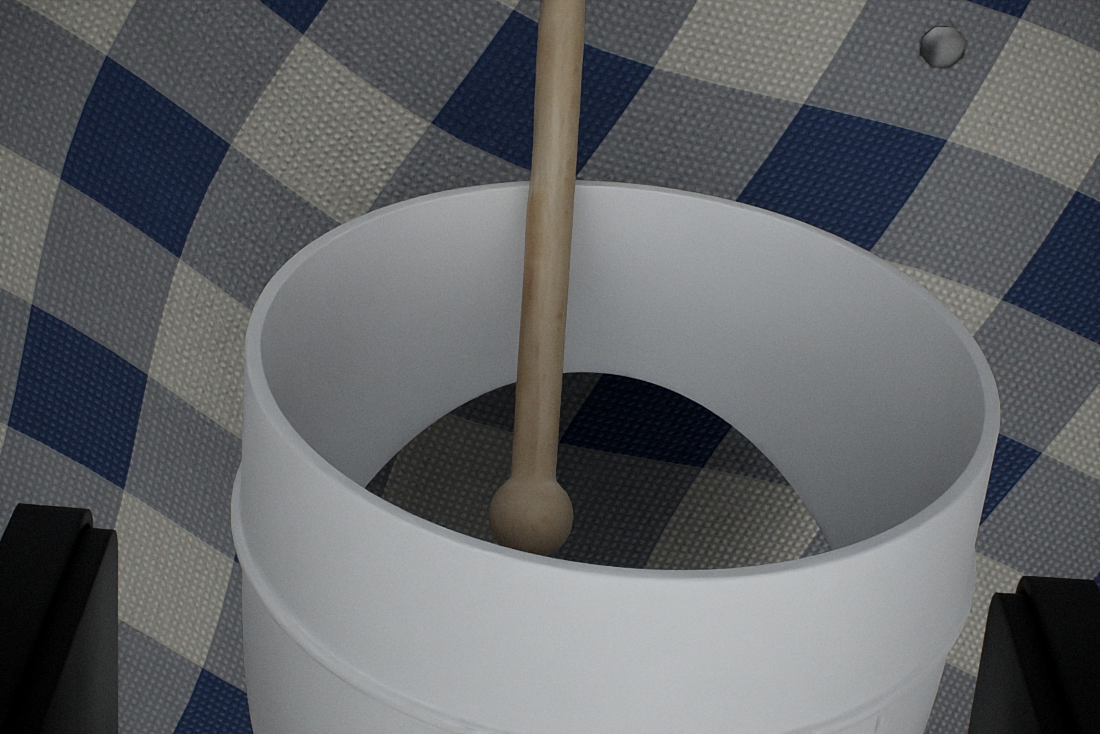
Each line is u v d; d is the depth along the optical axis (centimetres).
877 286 37.3
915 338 36.8
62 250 44.7
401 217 37.5
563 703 31.2
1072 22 42.3
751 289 38.9
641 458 46.8
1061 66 42.7
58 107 43.3
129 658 48.6
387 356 38.6
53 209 44.3
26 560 17.4
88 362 45.9
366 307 37.8
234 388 46.1
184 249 44.7
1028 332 45.4
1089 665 17.2
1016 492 47.1
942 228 44.3
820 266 38.0
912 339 36.9
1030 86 42.9
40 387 46.1
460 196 37.9
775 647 31.1
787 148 43.6
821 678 31.8
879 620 31.9
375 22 42.5
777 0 42.2
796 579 30.7
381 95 43.2
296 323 36.2
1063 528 47.5
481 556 30.4
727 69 42.9
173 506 47.4
